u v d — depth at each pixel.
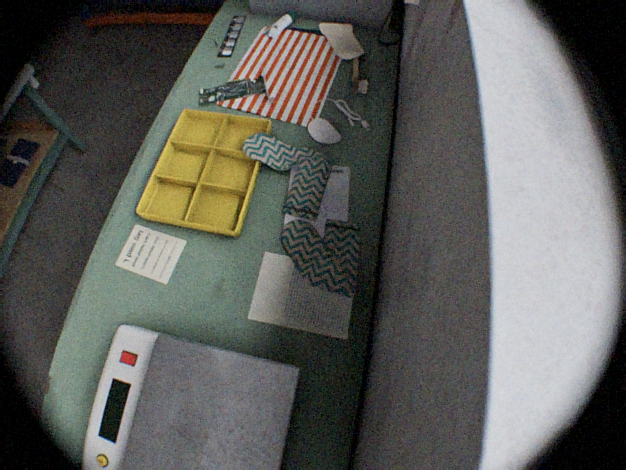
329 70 0.718
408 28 0.694
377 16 0.757
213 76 0.717
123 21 2.025
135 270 0.533
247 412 0.358
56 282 1.379
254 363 0.381
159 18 1.982
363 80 0.689
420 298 0.311
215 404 0.361
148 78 1.903
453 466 0.170
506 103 0.243
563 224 0.200
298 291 0.519
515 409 0.155
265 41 0.762
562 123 0.237
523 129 0.232
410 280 0.357
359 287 0.523
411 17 0.669
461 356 0.201
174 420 0.353
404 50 0.710
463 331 0.206
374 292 0.562
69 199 1.557
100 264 0.537
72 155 1.671
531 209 0.204
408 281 0.364
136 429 0.347
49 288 1.367
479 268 0.202
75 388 0.453
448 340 0.227
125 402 0.384
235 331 0.495
